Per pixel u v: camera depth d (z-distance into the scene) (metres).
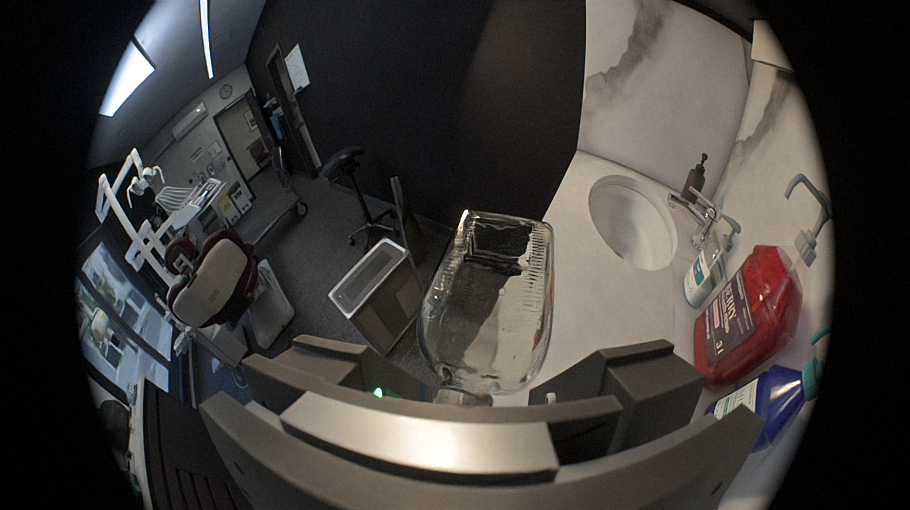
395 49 1.012
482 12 0.587
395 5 0.787
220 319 0.937
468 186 1.299
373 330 1.204
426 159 1.524
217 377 1.310
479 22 0.625
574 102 0.654
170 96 0.898
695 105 0.338
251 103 2.695
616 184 0.665
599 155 0.715
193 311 0.700
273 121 2.773
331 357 0.051
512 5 0.514
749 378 0.143
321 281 1.879
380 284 1.122
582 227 0.508
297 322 1.632
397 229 2.041
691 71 0.283
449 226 1.880
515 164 1.011
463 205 1.609
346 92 1.500
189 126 1.802
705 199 0.332
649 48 0.343
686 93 0.341
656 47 0.324
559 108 0.708
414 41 0.922
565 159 0.834
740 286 0.164
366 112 1.541
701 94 0.299
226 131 3.834
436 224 1.959
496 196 1.218
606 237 0.703
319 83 1.601
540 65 0.634
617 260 0.433
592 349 0.334
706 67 0.231
